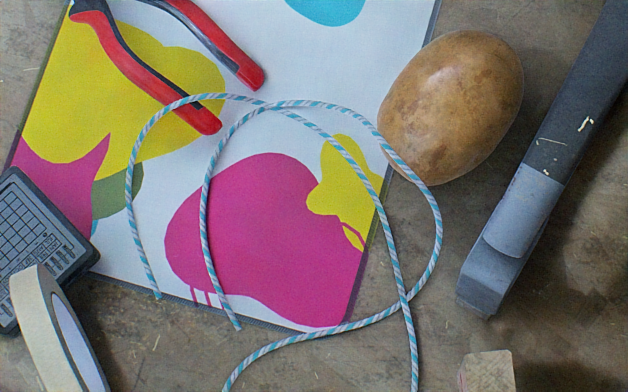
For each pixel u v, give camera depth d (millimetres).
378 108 927
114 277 886
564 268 893
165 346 873
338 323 878
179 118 923
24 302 774
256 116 924
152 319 878
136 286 884
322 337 875
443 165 865
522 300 886
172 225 898
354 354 873
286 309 881
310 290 885
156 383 865
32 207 878
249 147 917
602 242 899
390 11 950
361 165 913
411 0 953
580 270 892
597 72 787
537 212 780
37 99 926
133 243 894
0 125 921
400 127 868
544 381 868
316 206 904
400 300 881
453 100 864
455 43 884
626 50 789
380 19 948
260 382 866
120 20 946
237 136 919
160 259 890
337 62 937
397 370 870
